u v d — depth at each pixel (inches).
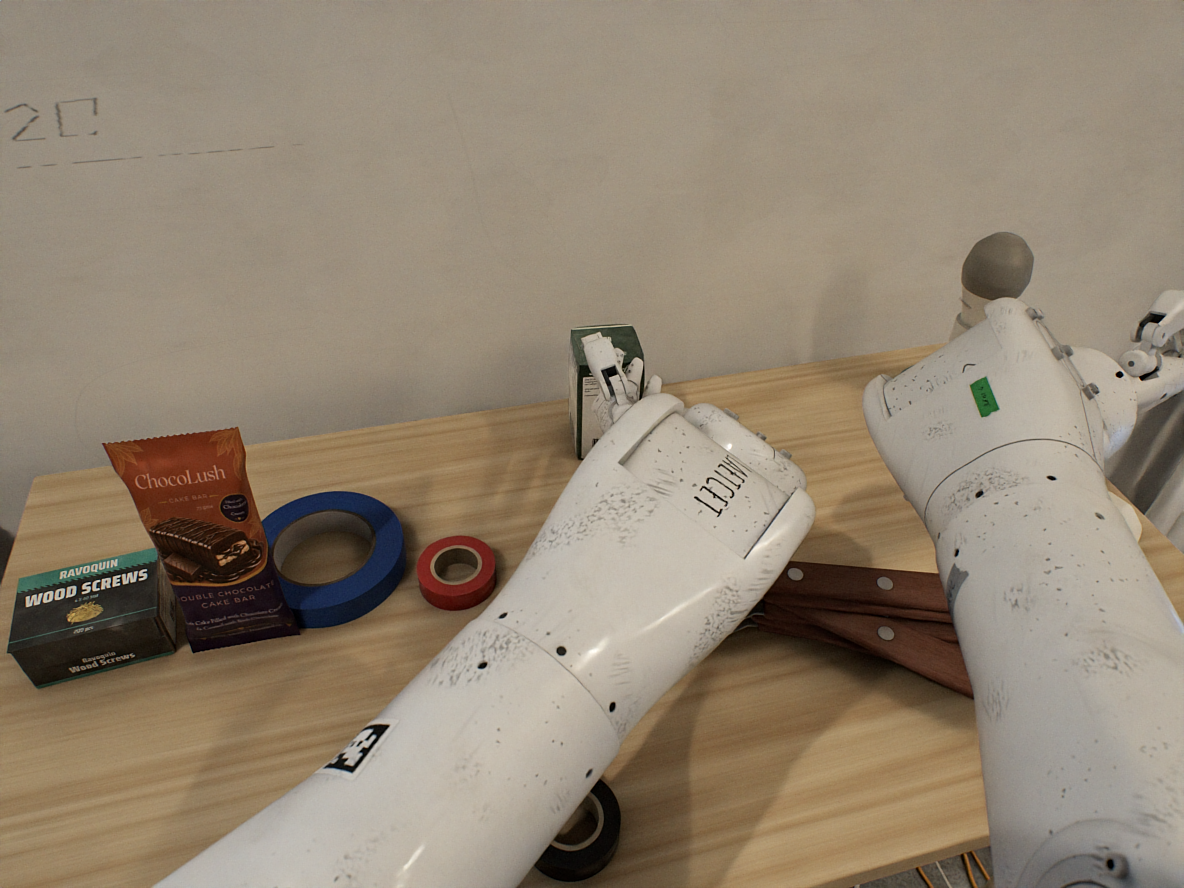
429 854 10.75
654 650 13.24
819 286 36.77
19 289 27.82
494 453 31.82
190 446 20.74
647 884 20.60
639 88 28.98
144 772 22.28
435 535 28.71
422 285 31.64
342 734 23.25
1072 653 11.60
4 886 20.12
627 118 29.56
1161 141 36.60
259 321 30.83
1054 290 40.83
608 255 32.94
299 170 27.74
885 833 21.70
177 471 20.79
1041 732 11.22
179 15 24.07
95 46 24.01
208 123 26.09
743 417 33.83
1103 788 9.94
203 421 32.94
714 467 15.04
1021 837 10.91
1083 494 14.13
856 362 36.83
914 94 31.94
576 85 28.34
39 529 28.35
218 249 28.72
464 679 12.23
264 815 11.28
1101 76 33.64
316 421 34.35
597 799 21.35
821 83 30.64
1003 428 15.56
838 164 33.04
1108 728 10.38
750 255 34.73
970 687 23.35
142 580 24.57
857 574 25.42
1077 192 37.21
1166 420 50.61
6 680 24.15
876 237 35.86
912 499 17.03
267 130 26.68
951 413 16.64
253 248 29.02
